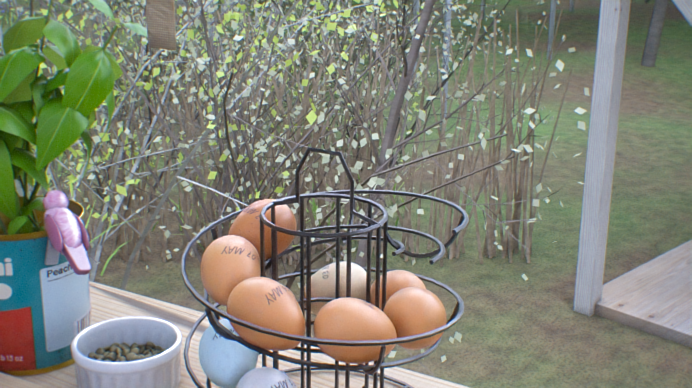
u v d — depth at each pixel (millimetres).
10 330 790
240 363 684
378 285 671
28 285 782
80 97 782
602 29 4677
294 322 624
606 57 4693
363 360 630
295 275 794
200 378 802
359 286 752
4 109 779
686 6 4377
